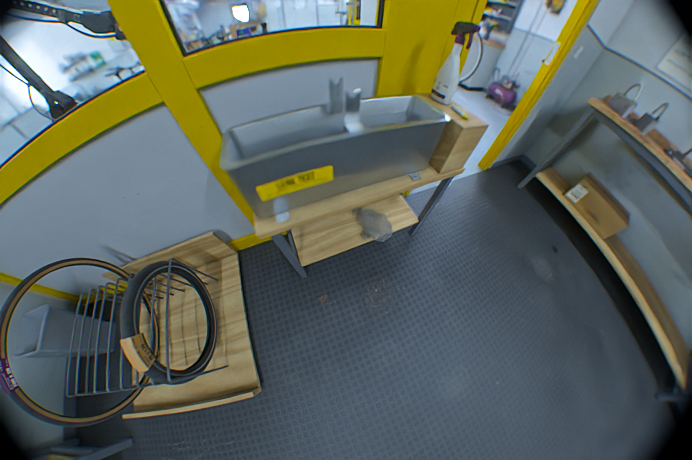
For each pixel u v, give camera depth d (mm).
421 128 434
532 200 1279
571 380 556
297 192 463
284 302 887
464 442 509
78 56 1822
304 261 837
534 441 442
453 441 519
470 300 872
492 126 1999
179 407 500
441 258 1012
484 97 2677
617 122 513
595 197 821
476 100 2521
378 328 820
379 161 485
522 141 1292
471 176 1411
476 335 771
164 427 502
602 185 852
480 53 1383
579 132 973
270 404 629
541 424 478
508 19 1776
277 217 496
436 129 456
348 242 890
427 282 938
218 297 841
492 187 1347
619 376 473
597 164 910
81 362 563
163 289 841
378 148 442
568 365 603
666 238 491
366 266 995
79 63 1978
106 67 2442
